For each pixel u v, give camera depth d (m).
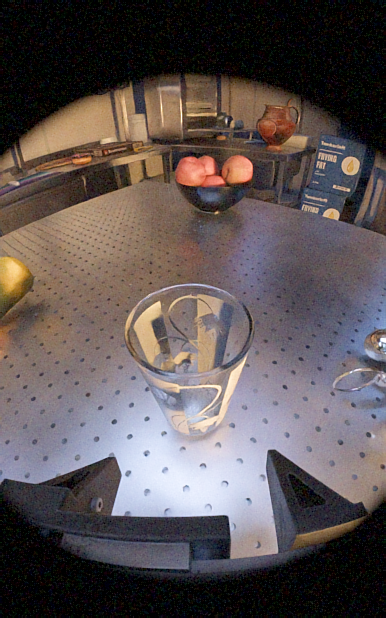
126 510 0.179
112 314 0.352
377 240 0.511
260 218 0.596
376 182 2.048
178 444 0.218
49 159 1.287
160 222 0.595
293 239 0.507
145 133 1.523
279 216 0.606
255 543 0.166
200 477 0.197
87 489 0.084
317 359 0.281
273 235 0.522
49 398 0.255
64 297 0.387
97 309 0.361
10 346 0.313
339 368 0.270
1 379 0.273
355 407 0.234
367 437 0.210
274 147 1.133
